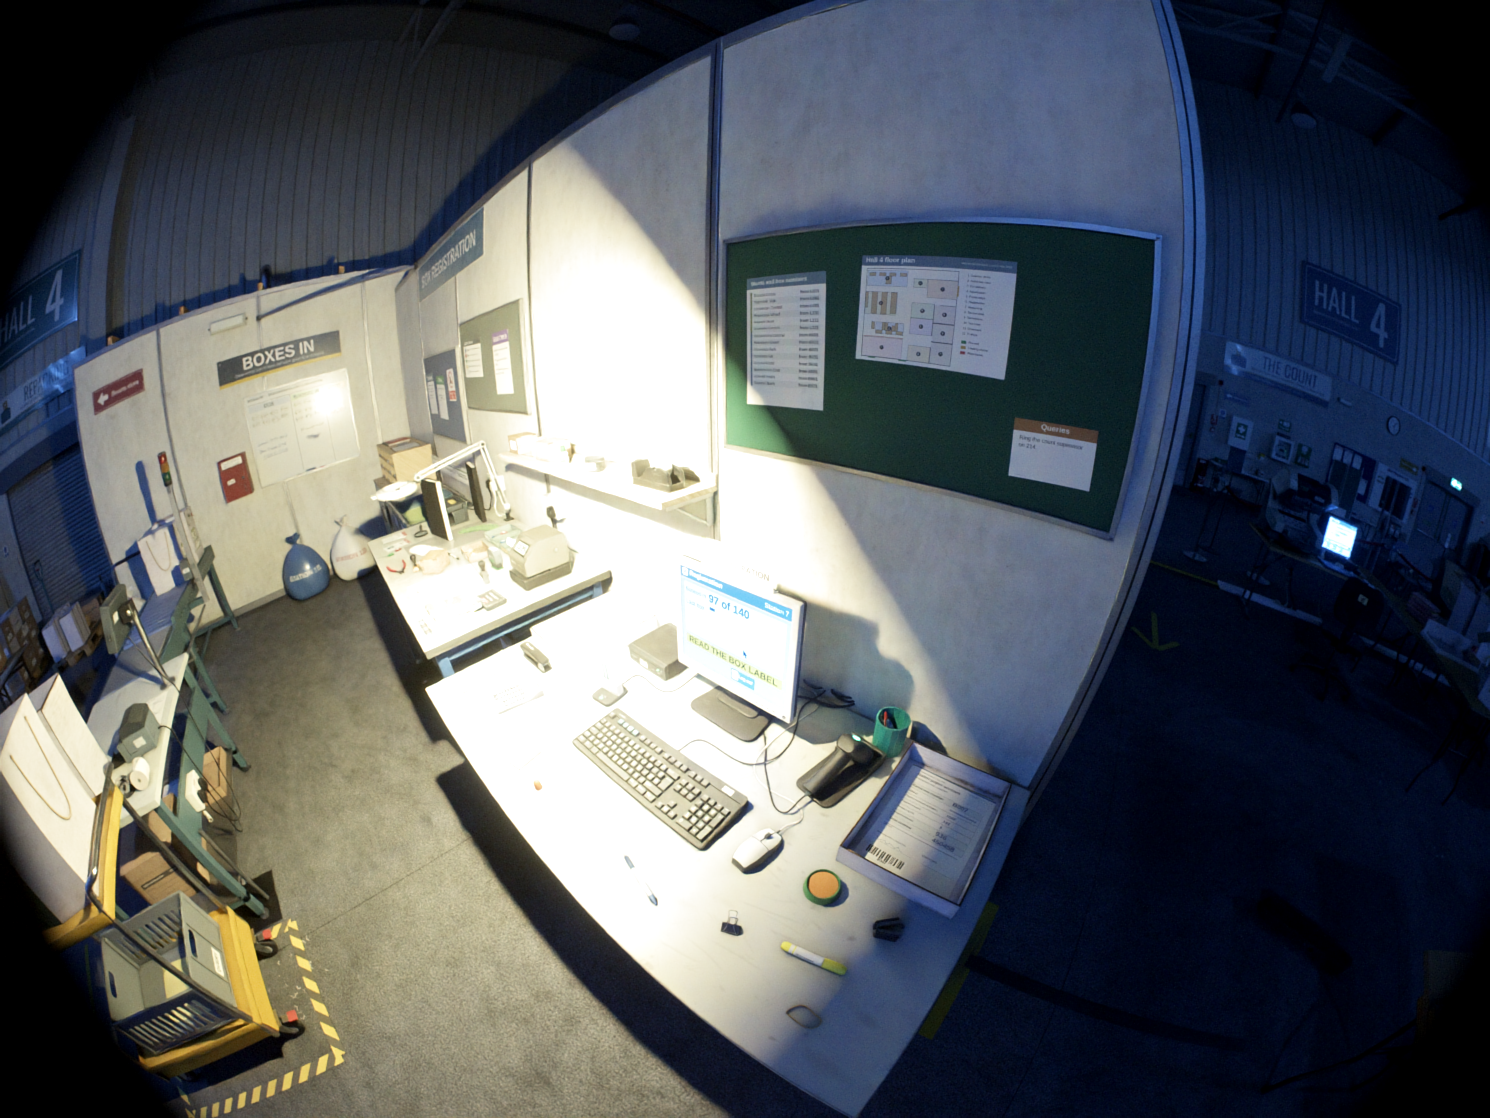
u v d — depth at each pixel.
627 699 1.233
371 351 3.034
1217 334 5.672
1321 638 2.454
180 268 2.403
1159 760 1.736
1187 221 0.419
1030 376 0.685
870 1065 0.455
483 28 3.874
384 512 3.365
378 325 2.994
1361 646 1.621
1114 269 0.526
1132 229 0.475
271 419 2.454
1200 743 1.776
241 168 2.445
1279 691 1.996
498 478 2.218
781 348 0.968
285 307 2.117
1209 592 3.279
